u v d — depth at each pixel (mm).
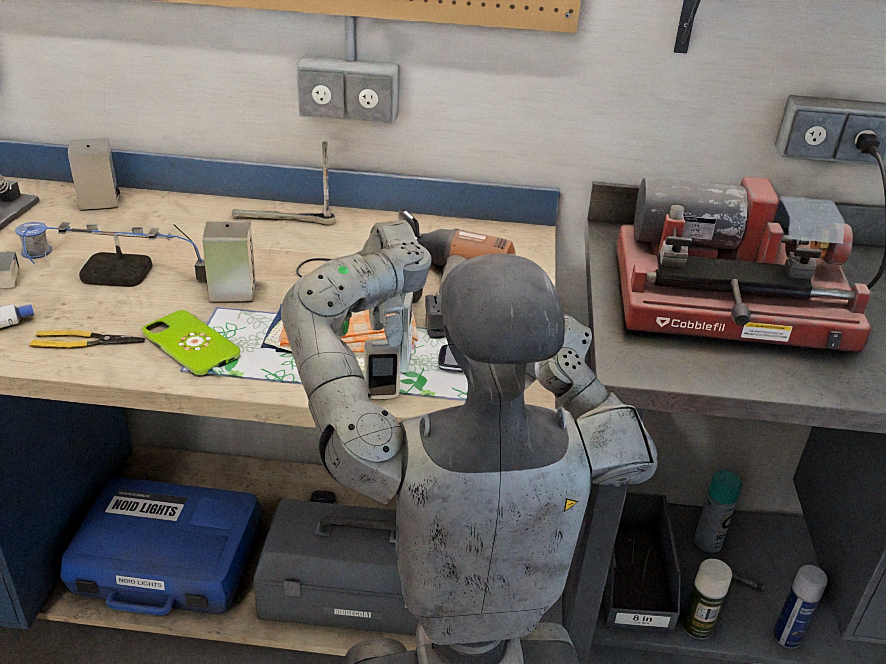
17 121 1827
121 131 1815
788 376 1393
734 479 1949
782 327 1420
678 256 1423
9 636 2007
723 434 2093
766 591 1954
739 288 1436
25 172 1868
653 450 1044
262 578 1764
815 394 1358
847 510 1723
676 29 1585
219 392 1330
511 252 1593
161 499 1961
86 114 1802
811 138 1606
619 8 1575
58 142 1845
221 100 1754
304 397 1329
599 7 1578
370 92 1645
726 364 1411
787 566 2015
